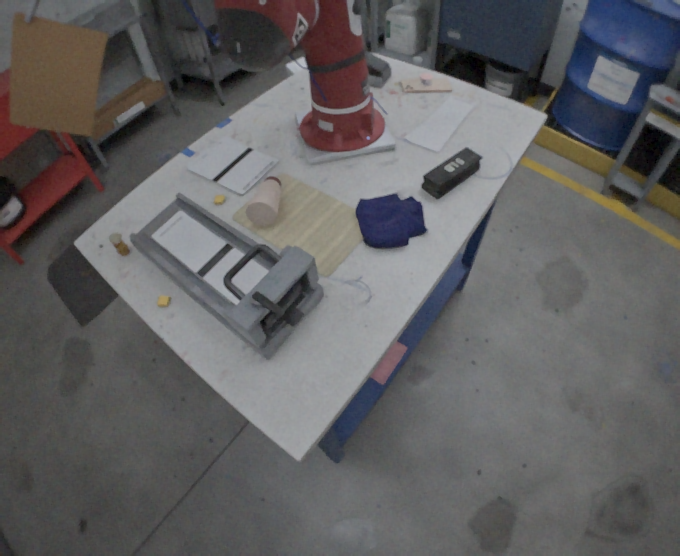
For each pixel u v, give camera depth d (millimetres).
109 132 2189
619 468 1199
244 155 887
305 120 902
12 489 1236
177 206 753
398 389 1452
